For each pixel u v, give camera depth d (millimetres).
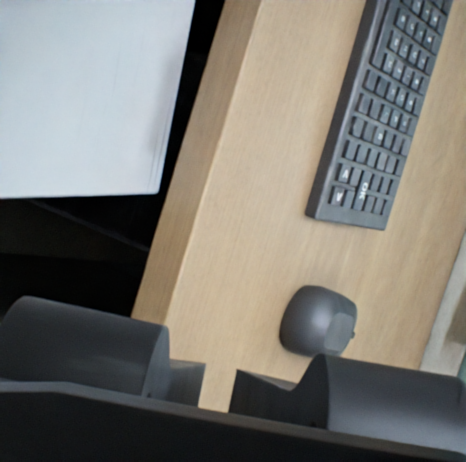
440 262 903
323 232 610
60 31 374
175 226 468
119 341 89
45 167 395
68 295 983
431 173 780
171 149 585
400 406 88
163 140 468
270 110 490
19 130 373
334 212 585
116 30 406
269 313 576
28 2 353
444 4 624
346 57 552
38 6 358
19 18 351
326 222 609
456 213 896
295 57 495
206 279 489
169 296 466
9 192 380
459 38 732
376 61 559
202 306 495
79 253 1014
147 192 471
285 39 478
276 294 576
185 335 489
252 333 563
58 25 372
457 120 799
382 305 779
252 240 522
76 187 418
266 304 567
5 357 86
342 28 534
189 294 478
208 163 458
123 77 422
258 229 524
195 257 471
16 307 90
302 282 606
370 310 754
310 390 97
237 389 154
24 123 374
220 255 494
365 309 742
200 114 465
